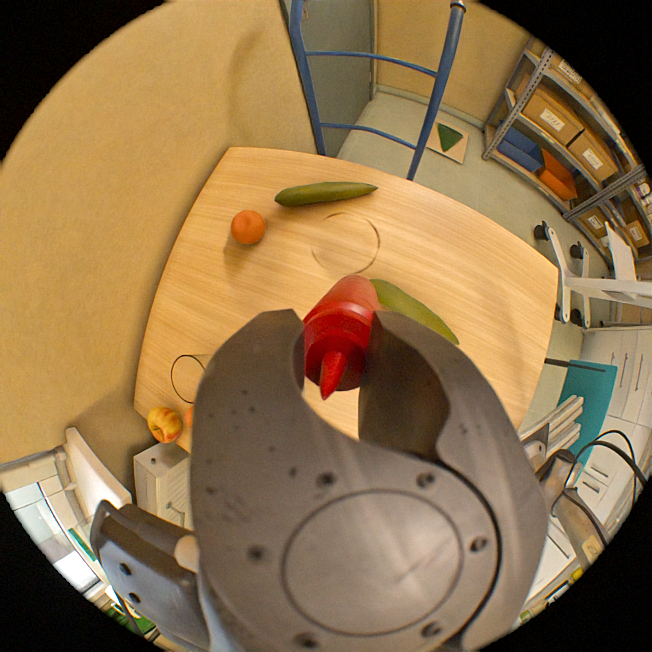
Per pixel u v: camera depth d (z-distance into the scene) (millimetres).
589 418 259
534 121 484
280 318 92
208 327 395
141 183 268
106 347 322
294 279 380
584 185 641
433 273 355
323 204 379
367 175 372
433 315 324
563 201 845
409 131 1093
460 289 348
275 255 385
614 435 347
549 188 863
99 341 301
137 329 403
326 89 616
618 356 492
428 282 355
